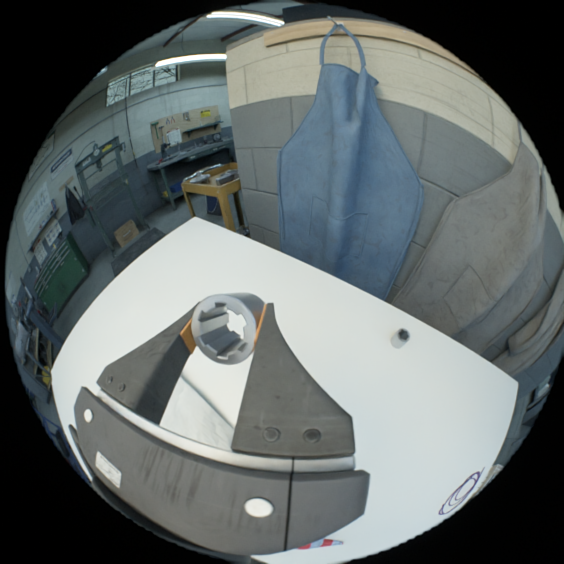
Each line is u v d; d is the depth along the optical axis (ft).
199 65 4.340
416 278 1.741
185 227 2.527
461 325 1.358
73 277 4.786
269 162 2.037
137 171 7.037
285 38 0.493
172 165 8.835
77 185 3.742
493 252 0.864
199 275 1.814
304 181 1.890
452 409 0.771
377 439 0.797
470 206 0.904
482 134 0.385
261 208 2.713
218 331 0.351
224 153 11.478
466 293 1.286
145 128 5.611
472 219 0.952
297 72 0.936
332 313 1.462
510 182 0.391
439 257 1.422
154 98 4.420
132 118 4.341
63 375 0.765
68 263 4.281
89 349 1.155
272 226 2.840
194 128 7.842
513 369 0.775
